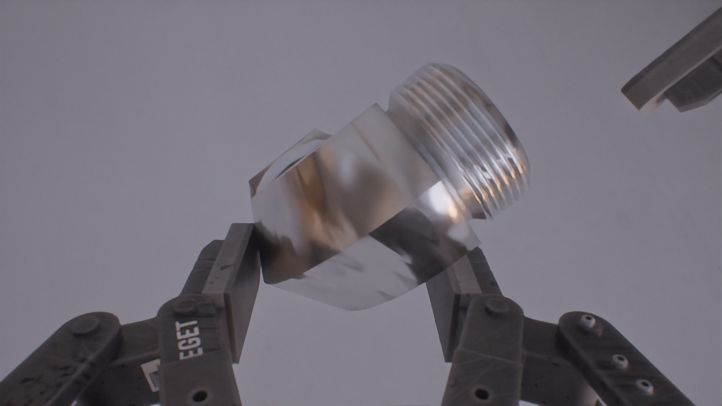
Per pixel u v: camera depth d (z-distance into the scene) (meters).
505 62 0.371
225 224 0.315
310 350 0.292
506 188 0.112
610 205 0.337
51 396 0.085
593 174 0.344
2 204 0.309
